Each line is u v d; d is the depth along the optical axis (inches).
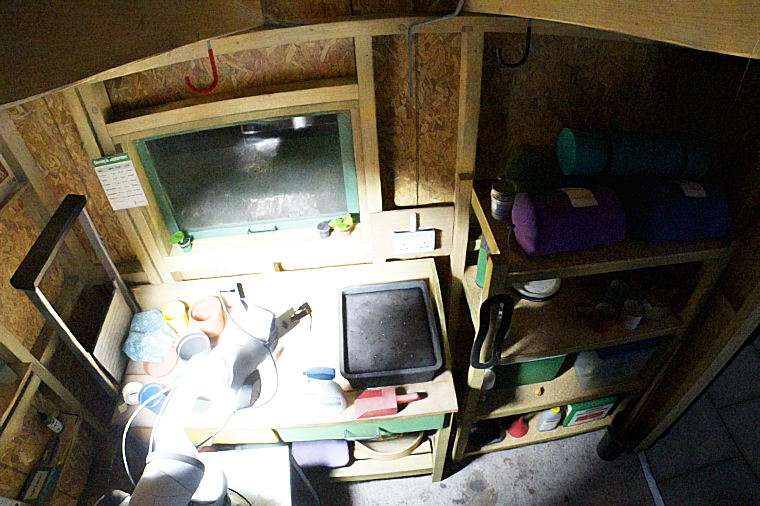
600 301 60.87
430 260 65.27
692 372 58.32
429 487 76.83
